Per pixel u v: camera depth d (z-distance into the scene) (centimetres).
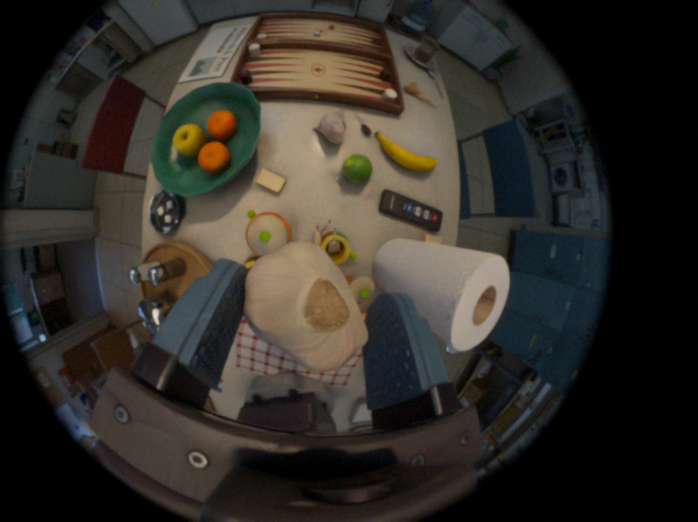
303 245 8.7
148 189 32.6
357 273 34.8
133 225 105.0
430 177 33.7
